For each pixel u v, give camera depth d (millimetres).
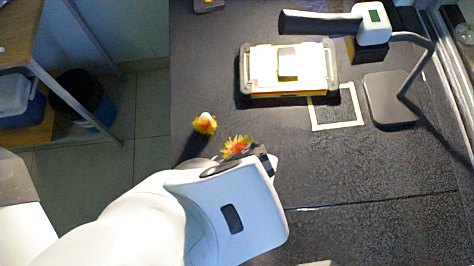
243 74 744
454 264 584
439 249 598
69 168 1767
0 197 183
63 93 1247
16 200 193
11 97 1473
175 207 207
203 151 716
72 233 171
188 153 718
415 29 787
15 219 188
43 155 1811
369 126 704
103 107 1694
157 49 1801
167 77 1930
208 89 775
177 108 763
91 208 1672
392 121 687
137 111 1862
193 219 208
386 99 707
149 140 1786
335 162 681
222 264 226
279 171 684
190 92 776
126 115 1858
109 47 1752
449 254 592
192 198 220
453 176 647
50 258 146
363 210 640
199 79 788
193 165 287
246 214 220
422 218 623
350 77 752
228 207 218
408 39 513
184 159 713
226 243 223
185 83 787
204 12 858
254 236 223
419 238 610
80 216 1661
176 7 880
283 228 225
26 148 1839
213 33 836
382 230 623
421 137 684
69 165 1773
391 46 774
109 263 149
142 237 172
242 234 223
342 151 688
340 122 713
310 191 663
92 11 1502
